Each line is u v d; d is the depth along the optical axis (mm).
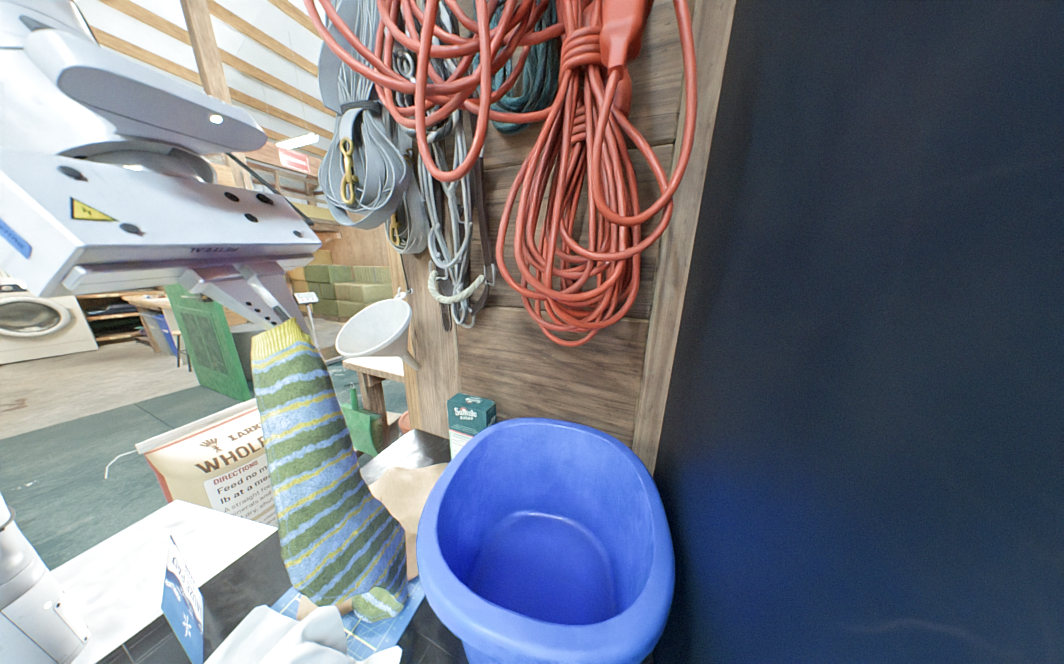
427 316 562
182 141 167
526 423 407
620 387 433
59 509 1303
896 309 71
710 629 160
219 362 2253
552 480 419
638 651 170
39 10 142
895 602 63
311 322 3393
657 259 367
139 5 2805
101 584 446
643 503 286
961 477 54
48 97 135
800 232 118
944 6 68
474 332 524
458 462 323
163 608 233
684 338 329
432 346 578
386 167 377
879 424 72
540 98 348
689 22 168
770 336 132
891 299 73
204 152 182
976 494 51
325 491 210
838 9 110
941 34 68
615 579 338
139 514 1285
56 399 2299
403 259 550
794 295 117
